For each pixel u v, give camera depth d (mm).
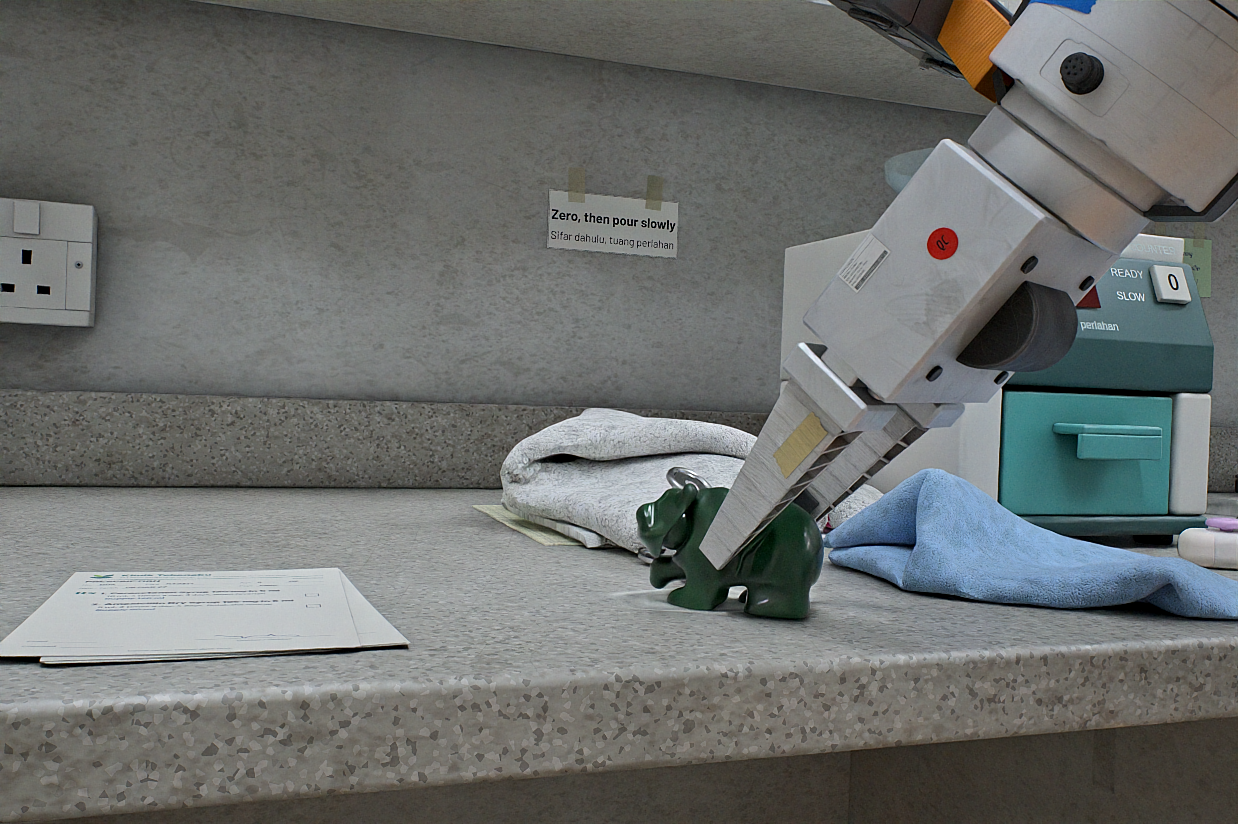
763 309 1025
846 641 395
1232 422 1225
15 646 333
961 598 491
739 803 993
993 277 343
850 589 503
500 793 918
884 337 364
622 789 955
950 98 1043
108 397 823
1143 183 347
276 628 373
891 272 362
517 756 331
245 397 857
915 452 689
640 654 364
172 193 851
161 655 334
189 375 858
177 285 854
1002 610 466
